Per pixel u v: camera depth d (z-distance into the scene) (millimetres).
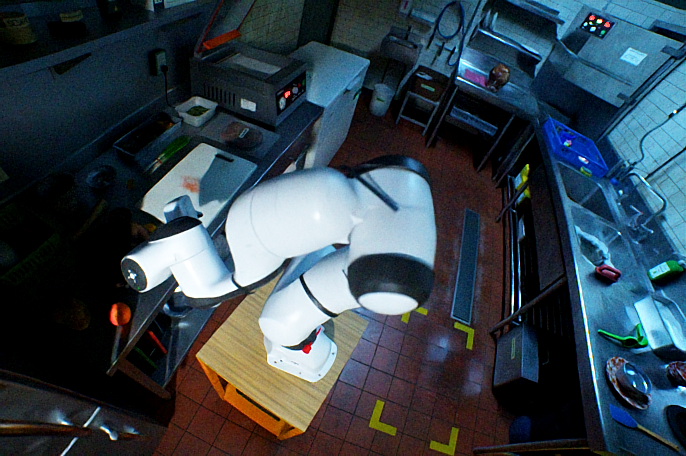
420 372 1798
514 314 1841
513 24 2654
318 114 1701
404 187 385
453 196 2928
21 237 842
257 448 1370
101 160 1175
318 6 2715
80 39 711
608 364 1054
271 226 374
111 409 725
